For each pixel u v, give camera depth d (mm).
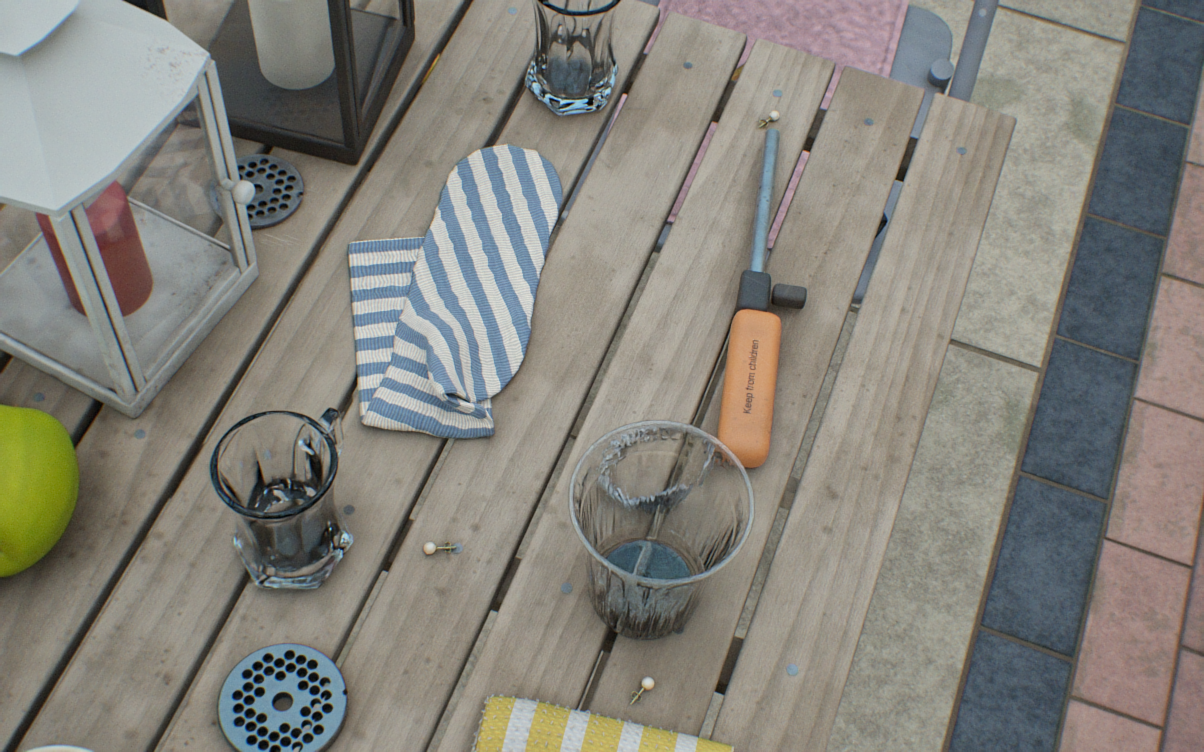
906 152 1131
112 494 920
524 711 846
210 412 956
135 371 919
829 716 876
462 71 1122
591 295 1022
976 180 1099
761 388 962
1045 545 1759
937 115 1131
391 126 1100
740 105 1123
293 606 890
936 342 1021
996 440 1831
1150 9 2248
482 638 1652
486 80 1119
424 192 1059
